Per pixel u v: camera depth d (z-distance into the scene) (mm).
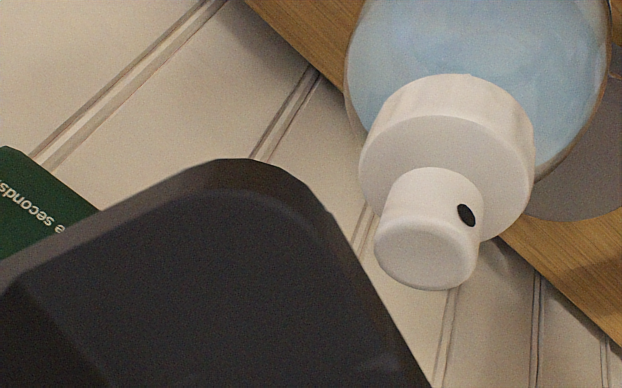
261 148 302
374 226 327
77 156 235
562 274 355
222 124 292
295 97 338
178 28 307
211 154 278
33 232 143
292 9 302
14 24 246
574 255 344
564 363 375
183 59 296
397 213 101
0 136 219
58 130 237
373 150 116
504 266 387
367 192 123
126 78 270
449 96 110
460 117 106
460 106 109
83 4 274
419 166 115
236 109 303
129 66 275
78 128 241
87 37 266
